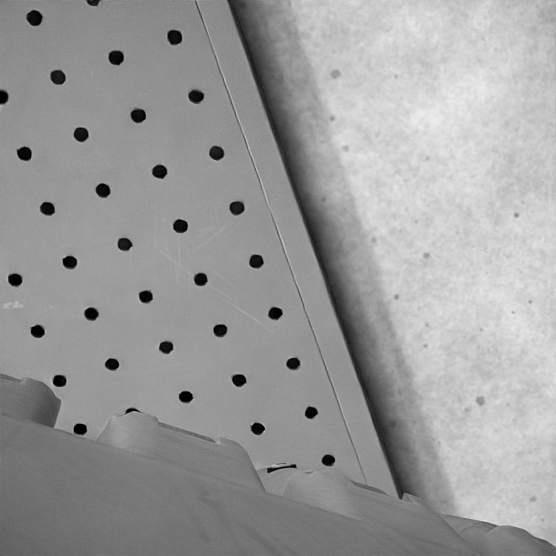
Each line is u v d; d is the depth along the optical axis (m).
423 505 0.120
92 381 0.535
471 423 0.564
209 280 0.519
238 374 0.556
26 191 0.506
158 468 0.064
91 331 0.527
